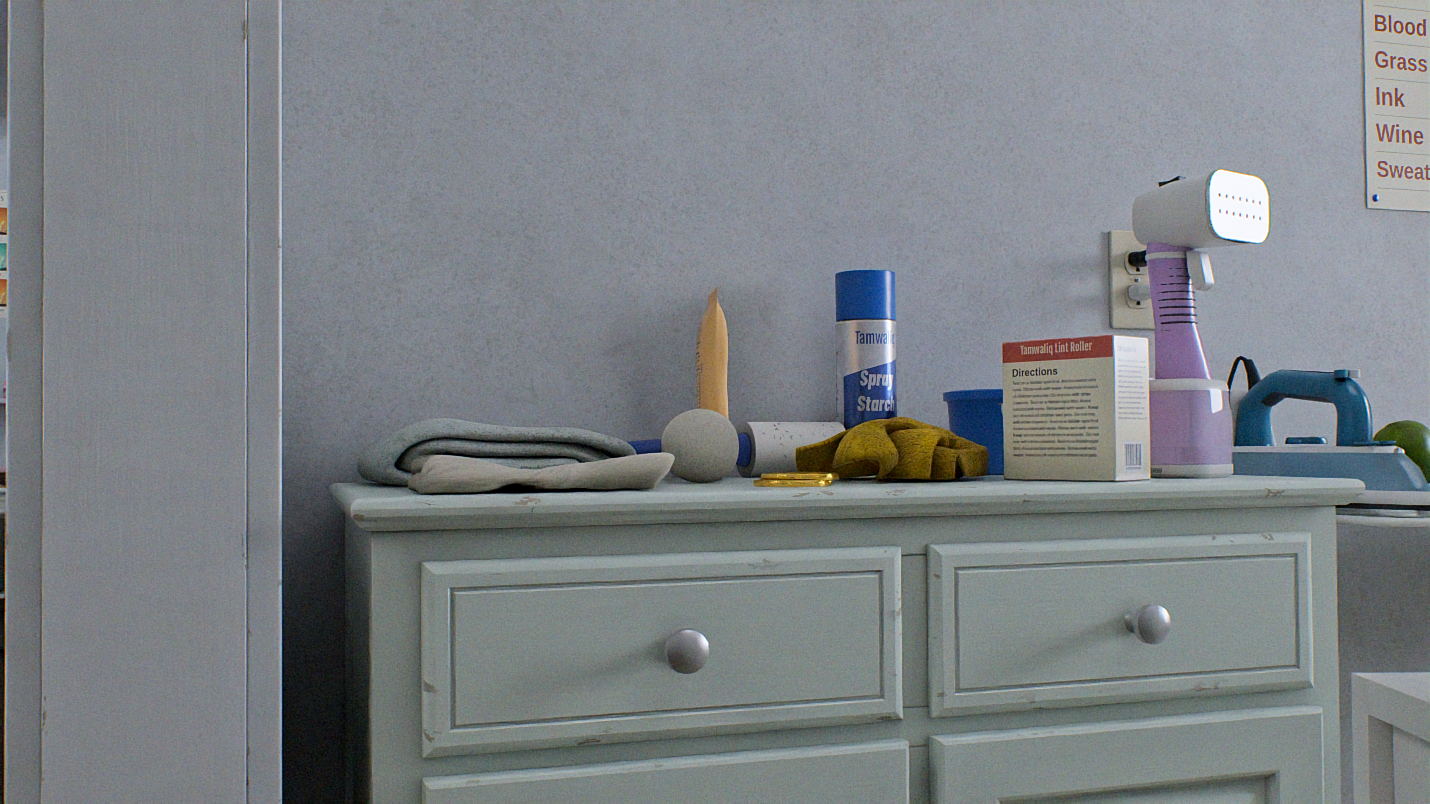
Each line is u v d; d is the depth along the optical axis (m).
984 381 1.507
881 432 1.127
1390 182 1.689
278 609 0.887
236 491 0.875
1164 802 1.078
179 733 0.861
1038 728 1.050
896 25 1.485
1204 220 1.159
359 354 1.299
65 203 0.848
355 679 1.185
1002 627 1.039
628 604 0.948
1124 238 1.563
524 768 0.933
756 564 0.978
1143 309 1.568
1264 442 1.470
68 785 0.840
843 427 1.359
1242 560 1.110
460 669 0.911
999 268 1.517
